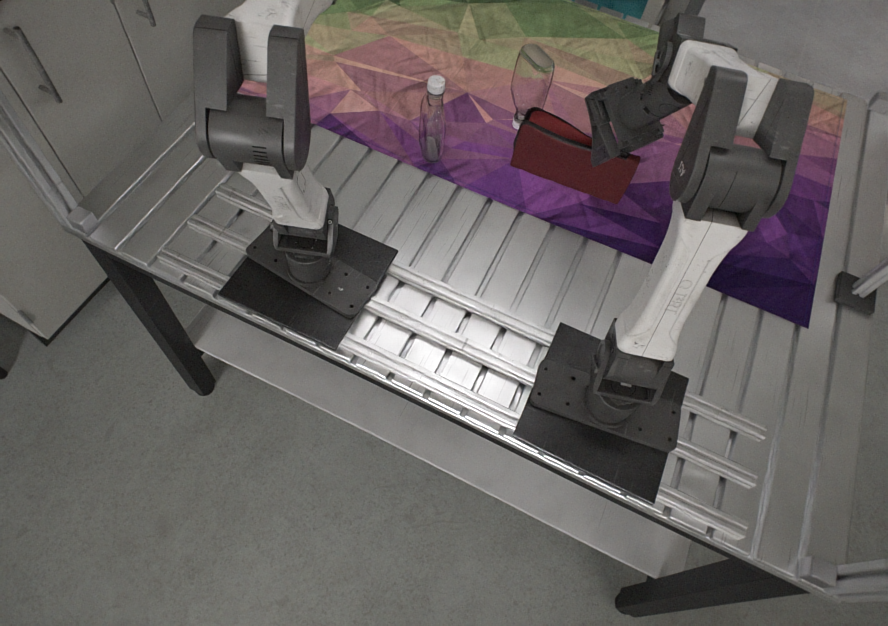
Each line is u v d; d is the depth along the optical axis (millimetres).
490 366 893
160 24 1428
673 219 638
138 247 960
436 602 1413
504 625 1399
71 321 1699
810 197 1114
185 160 1054
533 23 1309
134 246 960
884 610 1476
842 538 811
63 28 1206
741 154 563
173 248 963
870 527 1570
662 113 848
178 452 1541
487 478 1328
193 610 1369
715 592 1004
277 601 1391
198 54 528
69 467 1504
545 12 1330
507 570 1458
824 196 1118
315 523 1480
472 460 1345
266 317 887
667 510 826
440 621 1394
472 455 1350
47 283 1464
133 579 1391
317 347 908
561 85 1217
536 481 1333
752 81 573
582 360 886
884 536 1562
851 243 1069
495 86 1203
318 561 1438
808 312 987
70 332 1682
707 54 664
